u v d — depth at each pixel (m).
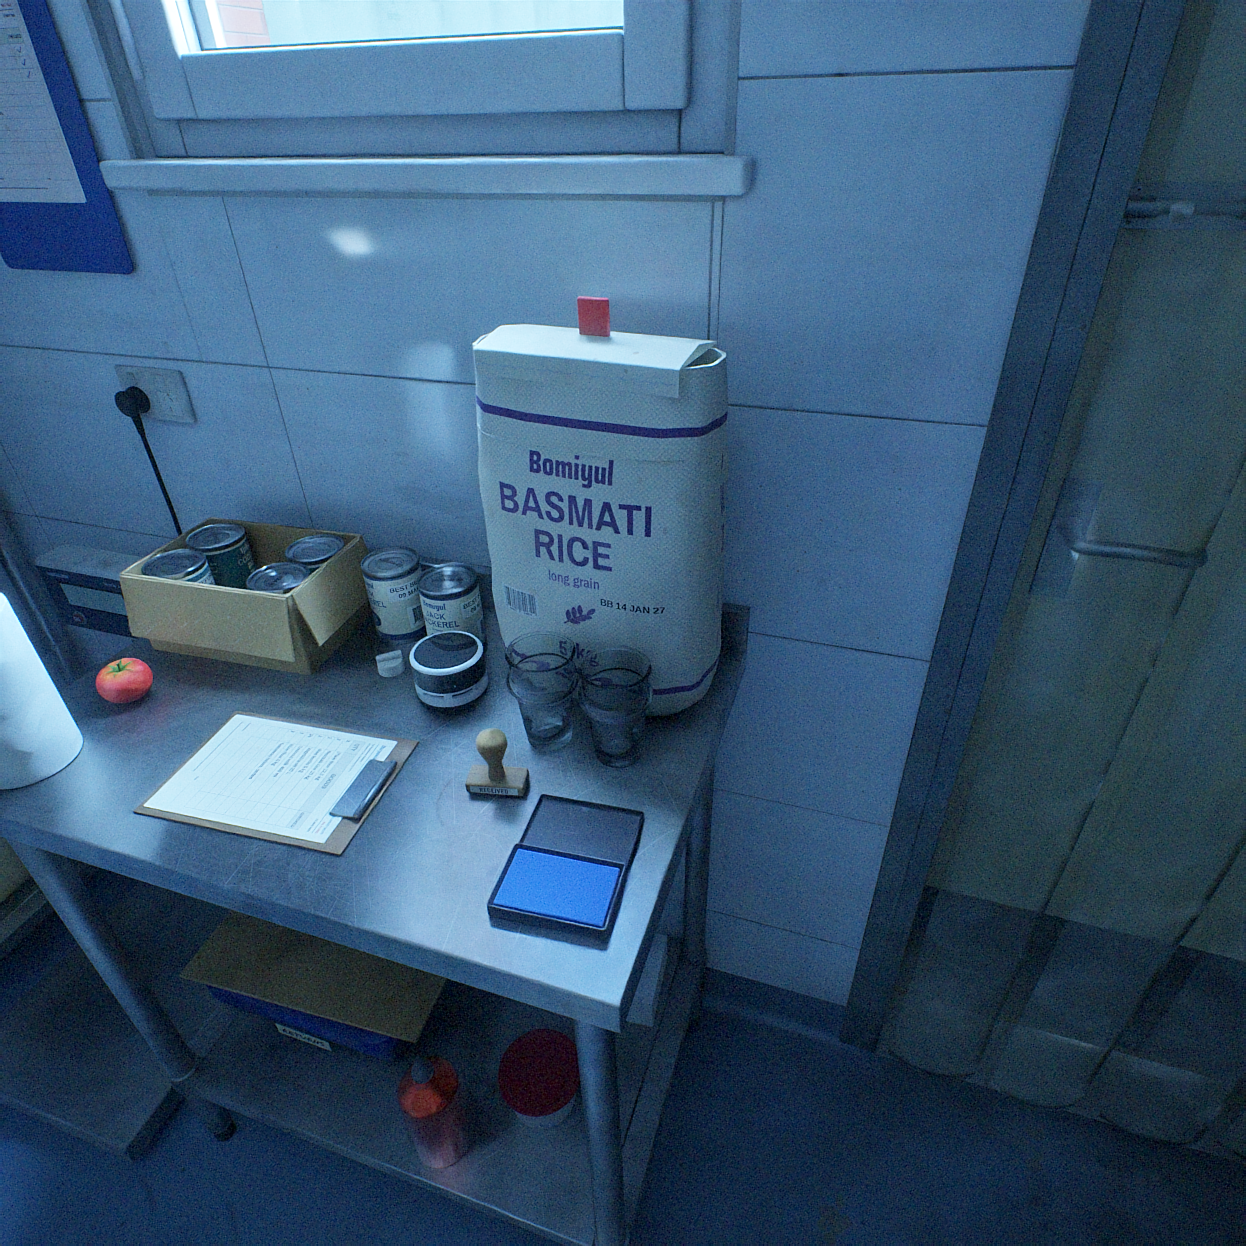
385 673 0.979
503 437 0.777
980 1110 1.343
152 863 0.749
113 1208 1.252
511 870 0.714
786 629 1.008
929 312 0.760
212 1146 1.324
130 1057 1.368
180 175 0.894
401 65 0.793
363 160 0.822
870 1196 1.242
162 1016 1.138
